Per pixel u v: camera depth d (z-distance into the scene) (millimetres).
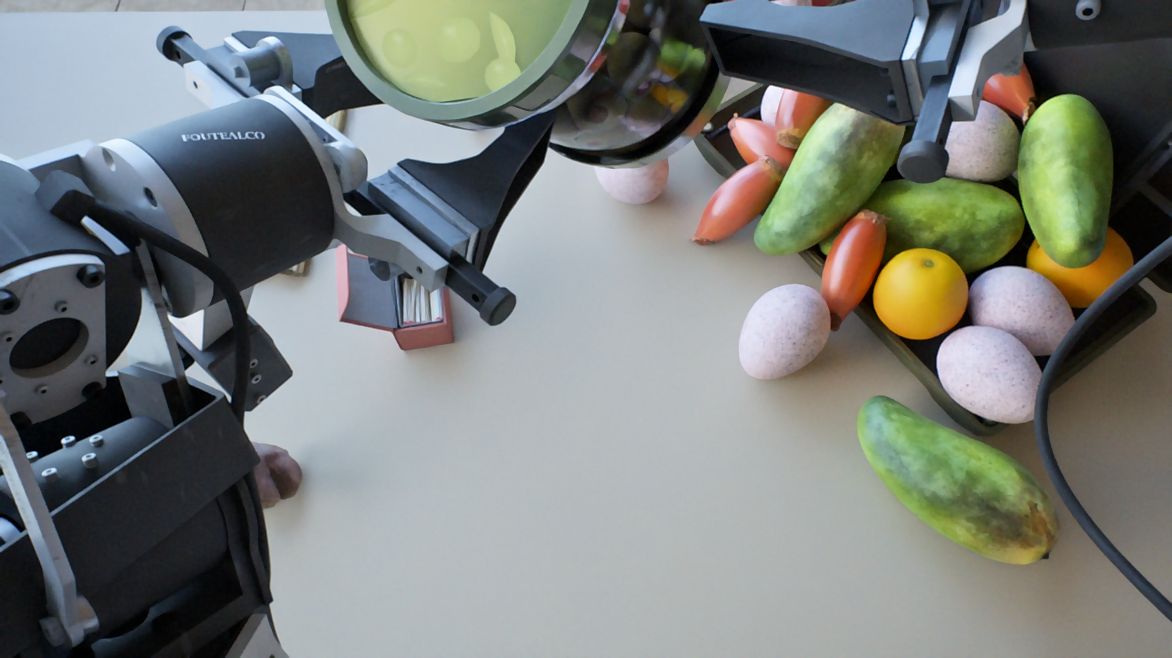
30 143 767
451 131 758
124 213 229
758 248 692
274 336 669
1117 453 605
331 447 625
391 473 615
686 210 712
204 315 279
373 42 296
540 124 327
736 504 596
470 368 651
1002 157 611
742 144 691
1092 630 552
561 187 726
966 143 606
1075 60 619
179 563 252
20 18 841
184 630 260
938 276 582
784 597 567
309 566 586
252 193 250
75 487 237
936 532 583
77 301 217
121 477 228
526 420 630
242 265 255
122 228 230
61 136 769
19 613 212
